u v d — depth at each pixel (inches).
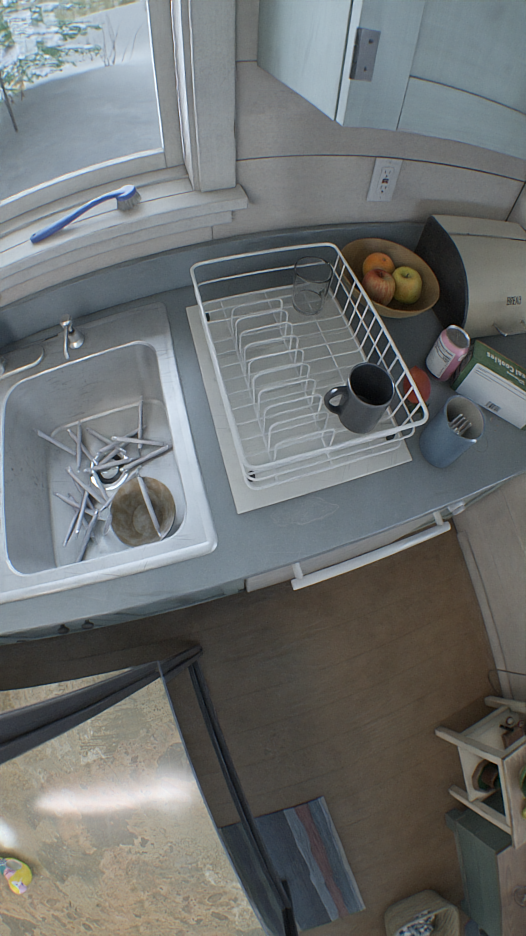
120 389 33.68
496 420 27.95
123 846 19.17
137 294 30.78
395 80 9.56
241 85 17.27
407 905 33.20
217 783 45.88
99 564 23.04
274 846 41.42
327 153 23.58
